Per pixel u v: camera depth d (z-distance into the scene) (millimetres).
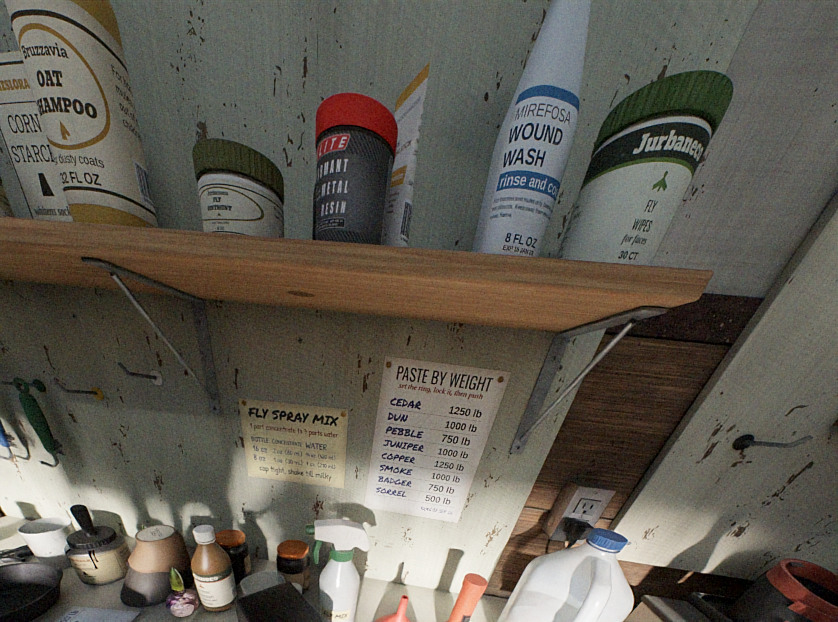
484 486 538
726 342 396
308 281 295
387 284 276
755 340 379
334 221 267
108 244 269
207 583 517
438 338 430
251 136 353
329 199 262
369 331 439
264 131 349
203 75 334
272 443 557
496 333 417
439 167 343
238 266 273
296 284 311
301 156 355
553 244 362
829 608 420
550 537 544
